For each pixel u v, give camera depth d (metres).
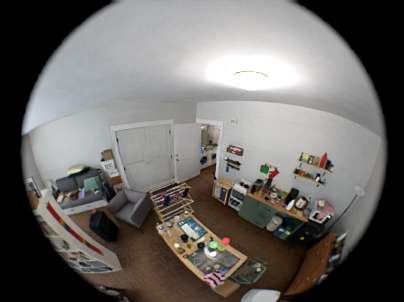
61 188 1.146
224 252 0.915
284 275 0.496
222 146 2.780
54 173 1.059
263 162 2.041
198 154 3.684
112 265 0.479
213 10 0.099
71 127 1.450
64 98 0.373
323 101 0.598
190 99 2.389
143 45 0.254
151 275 0.705
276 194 1.667
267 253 1.147
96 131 2.092
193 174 3.771
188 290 0.531
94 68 0.270
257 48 0.278
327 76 0.219
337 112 0.647
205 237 1.156
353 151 0.600
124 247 1.095
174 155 3.028
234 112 2.280
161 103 2.404
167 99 2.275
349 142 0.661
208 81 0.914
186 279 0.762
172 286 0.572
